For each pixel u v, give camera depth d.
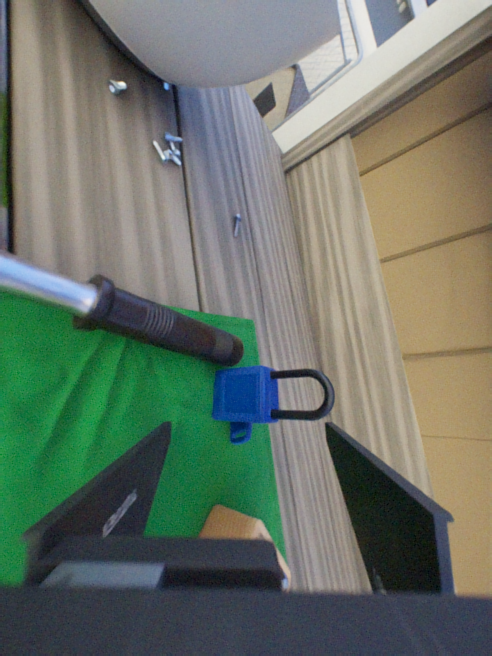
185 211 0.196
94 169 0.134
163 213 0.174
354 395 0.410
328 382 0.135
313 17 0.126
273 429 0.248
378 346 0.388
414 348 0.403
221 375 0.180
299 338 0.380
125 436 0.119
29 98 0.113
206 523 0.147
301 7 0.119
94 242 0.126
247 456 0.201
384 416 0.381
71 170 0.123
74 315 0.103
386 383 0.380
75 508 0.055
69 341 0.107
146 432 0.129
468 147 0.365
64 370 0.103
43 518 0.050
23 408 0.090
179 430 0.147
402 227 0.416
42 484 0.090
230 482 0.177
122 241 0.140
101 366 0.116
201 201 0.218
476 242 0.358
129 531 0.080
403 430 0.365
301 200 0.477
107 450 0.111
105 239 0.132
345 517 0.394
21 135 0.107
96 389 0.112
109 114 0.150
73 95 0.132
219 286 0.216
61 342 0.104
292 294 0.390
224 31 0.128
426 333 0.393
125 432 0.120
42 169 0.112
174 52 0.145
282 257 0.382
